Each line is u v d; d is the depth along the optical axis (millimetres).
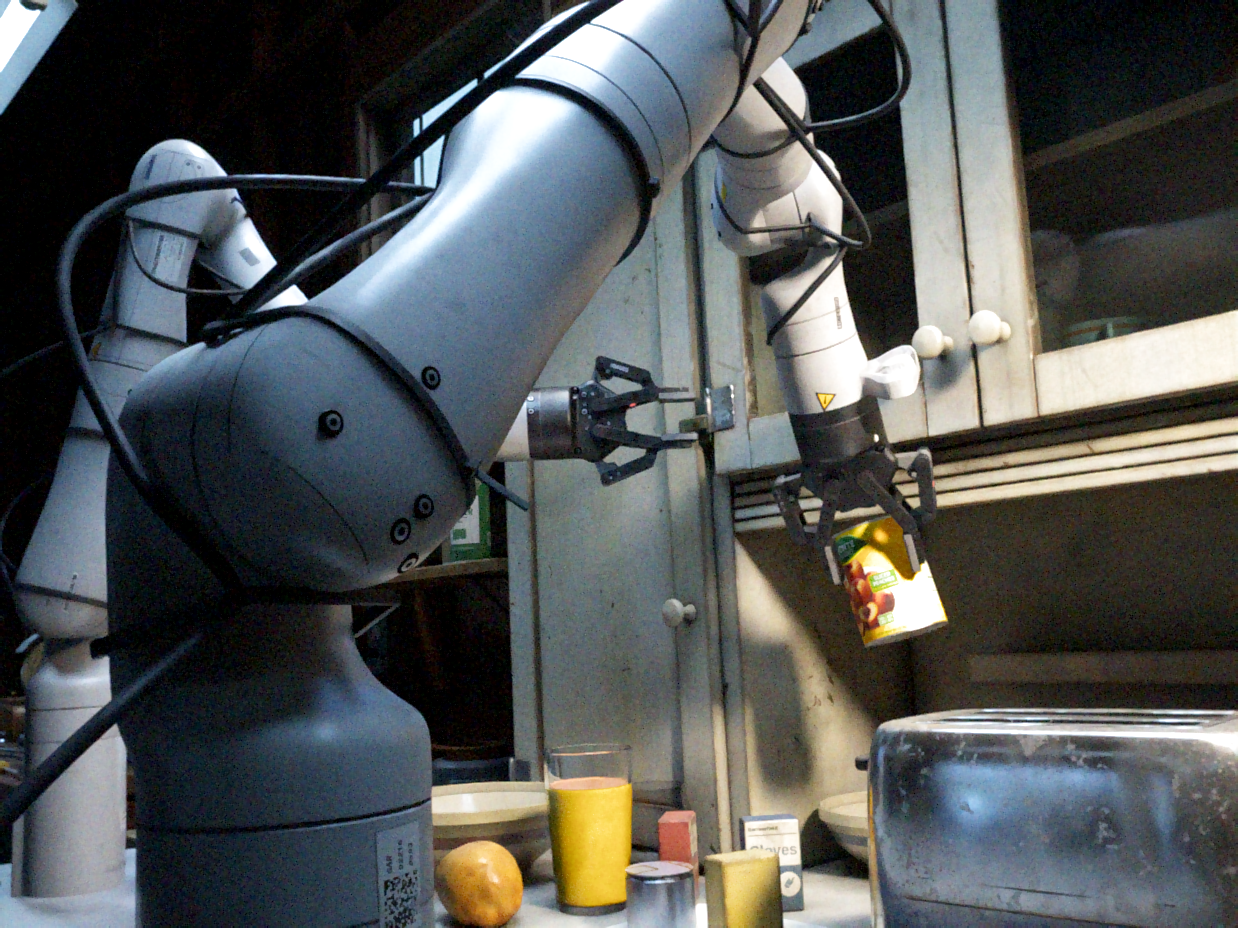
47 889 1100
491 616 2282
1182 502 1186
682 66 509
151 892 347
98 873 1119
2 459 5080
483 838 1201
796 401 973
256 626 399
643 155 475
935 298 1054
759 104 775
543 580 1486
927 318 1060
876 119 1476
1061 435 979
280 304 1198
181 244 1182
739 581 1251
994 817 715
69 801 1113
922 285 1066
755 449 1211
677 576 1289
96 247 4178
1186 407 902
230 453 339
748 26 530
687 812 1117
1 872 1240
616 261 487
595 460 1200
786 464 1189
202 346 383
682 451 1294
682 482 1292
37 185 3859
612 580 1383
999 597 1336
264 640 397
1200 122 957
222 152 3426
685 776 1263
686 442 1205
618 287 1405
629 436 1195
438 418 371
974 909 718
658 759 1306
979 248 1023
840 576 1039
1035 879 695
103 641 375
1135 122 973
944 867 733
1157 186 1100
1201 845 641
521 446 1183
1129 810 665
